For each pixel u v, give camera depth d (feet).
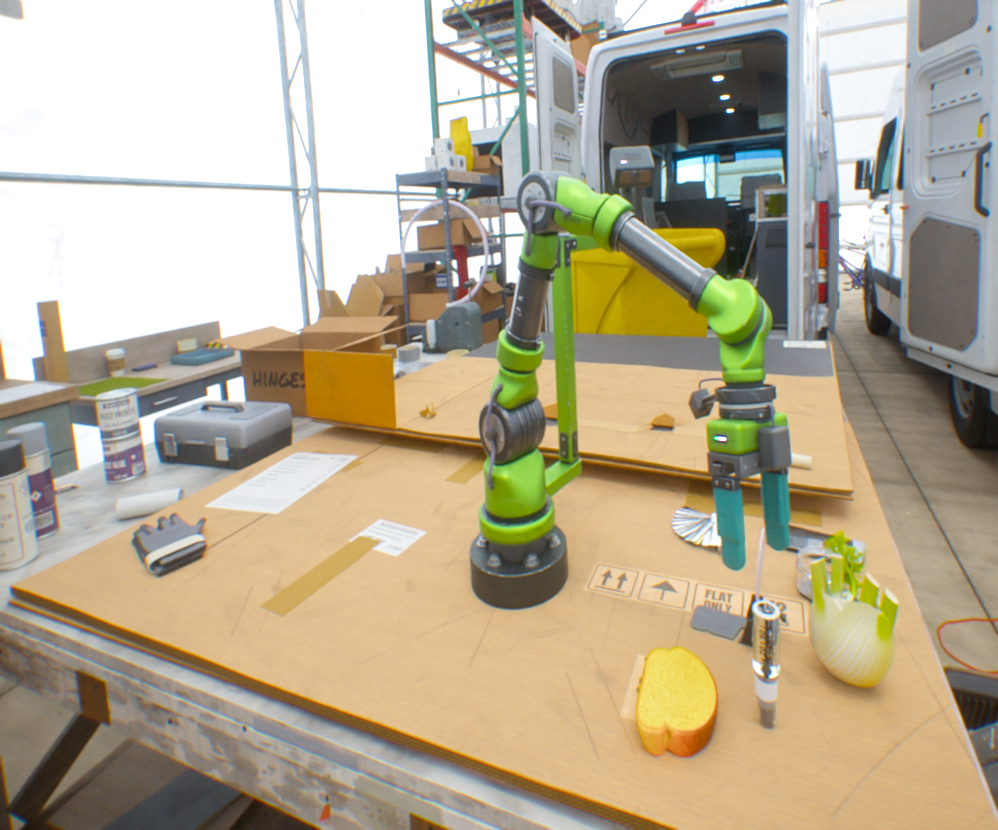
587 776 1.920
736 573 2.953
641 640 2.531
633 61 15.101
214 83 13.944
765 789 1.842
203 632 2.772
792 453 3.684
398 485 4.255
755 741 2.013
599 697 2.243
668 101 20.385
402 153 21.154
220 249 14.083
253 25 15.010
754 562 3.034
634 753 1.997
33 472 3.935
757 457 2.001
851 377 17.522
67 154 11.005
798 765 1.916
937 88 10.210
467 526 3.601
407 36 21.496
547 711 2.195
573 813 1.896
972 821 1.701
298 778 2.419
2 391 8.206
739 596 2.775
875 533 3.223
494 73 25.035
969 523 9.317
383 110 20.112
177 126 13.064
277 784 2.480
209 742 2.645
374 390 4.984
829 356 6.364
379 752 2.167
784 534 2.107
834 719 2.078
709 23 13.849
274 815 4.573
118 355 10.463
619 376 6.058
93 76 11.439
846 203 42.615
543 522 2.874
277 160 15.735
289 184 16.122
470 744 2.072
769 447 1.962
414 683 2.374
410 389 6.108
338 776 2.220
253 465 4.795
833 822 1.729
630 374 6.105
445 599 2.903
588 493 3.928
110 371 10.462
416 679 2.395
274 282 15.619
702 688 2.129
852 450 4.299
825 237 13.376
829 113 15.895
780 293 14.435
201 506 4.126
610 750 2.014
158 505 4.214
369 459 4.786
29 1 10.455
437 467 4.531
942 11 9.704
